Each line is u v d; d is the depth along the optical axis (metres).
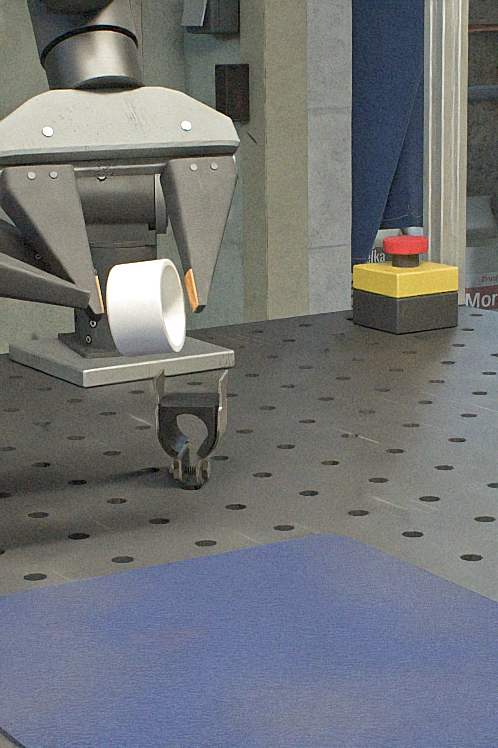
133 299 0.950
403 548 0.997
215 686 0.797
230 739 0.740
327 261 2.671
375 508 1.074
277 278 2.628
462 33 1.688
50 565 0.976
